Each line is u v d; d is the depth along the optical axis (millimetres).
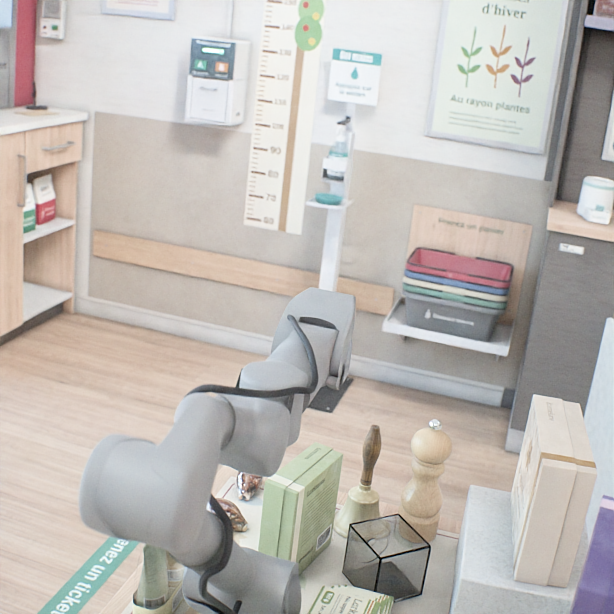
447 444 1136
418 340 3544
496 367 3475
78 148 3706
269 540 1032
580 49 3016
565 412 1033
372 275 3527
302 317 989
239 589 794
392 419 3301
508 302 3383
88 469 537
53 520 2408
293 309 996
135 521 528
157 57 3544
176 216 3718
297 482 1022
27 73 3687
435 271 3114
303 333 925
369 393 3509
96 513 535
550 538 919
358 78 3239
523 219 3282
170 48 3517
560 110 3130
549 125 3157
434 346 3530
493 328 3152
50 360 3453
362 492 1173
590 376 2905
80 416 3031
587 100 3063
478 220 3331
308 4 3298
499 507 1096
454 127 3251
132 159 3707
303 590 1046
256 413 736
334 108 3384
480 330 3156
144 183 3721
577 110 3083
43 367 3382
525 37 3082
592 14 2969
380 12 3227
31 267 3969
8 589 2092
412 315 3218
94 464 538
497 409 3491
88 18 3588
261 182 3559
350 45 3296
